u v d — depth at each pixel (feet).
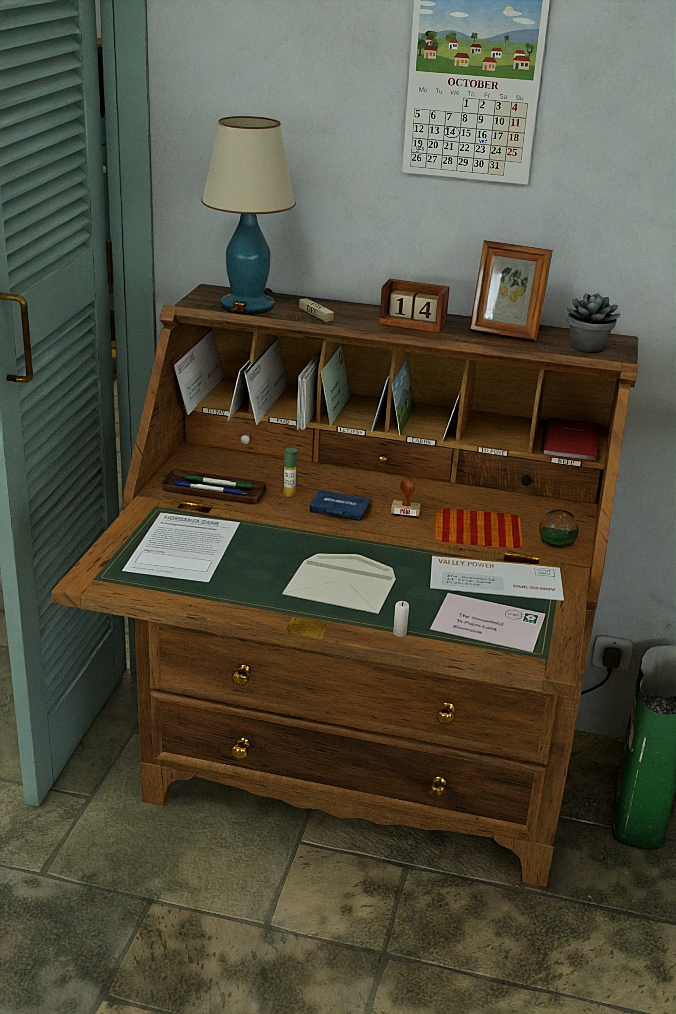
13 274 6.764
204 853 7.894
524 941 7.354
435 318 7.285
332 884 7.701
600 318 6.918
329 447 7.556
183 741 7.868
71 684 8.504
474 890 7.714
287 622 5.952
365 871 7.817
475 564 6.545
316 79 7.202
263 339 7.601
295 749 7.664
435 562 6.544
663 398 7.576
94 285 7.871
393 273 7.636
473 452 7.330
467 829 7.713
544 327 7.439
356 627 5.941
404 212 7.439
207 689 7.615
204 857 7.862
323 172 7.449
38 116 6.848
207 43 7.263
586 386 7.562
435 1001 6.922
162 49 7.346
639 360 7.502
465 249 7.452
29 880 7.609
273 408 7.684
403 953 7.225
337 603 6.118
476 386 7.743
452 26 6.849
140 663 7.737
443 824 7.743
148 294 8.081
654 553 8.082
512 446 7.326
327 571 6.401
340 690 7.359
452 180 7.278
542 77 6.886
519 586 6.357
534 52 6.806
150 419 7.156
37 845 7.886
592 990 7.045
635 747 7.786
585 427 7.541
